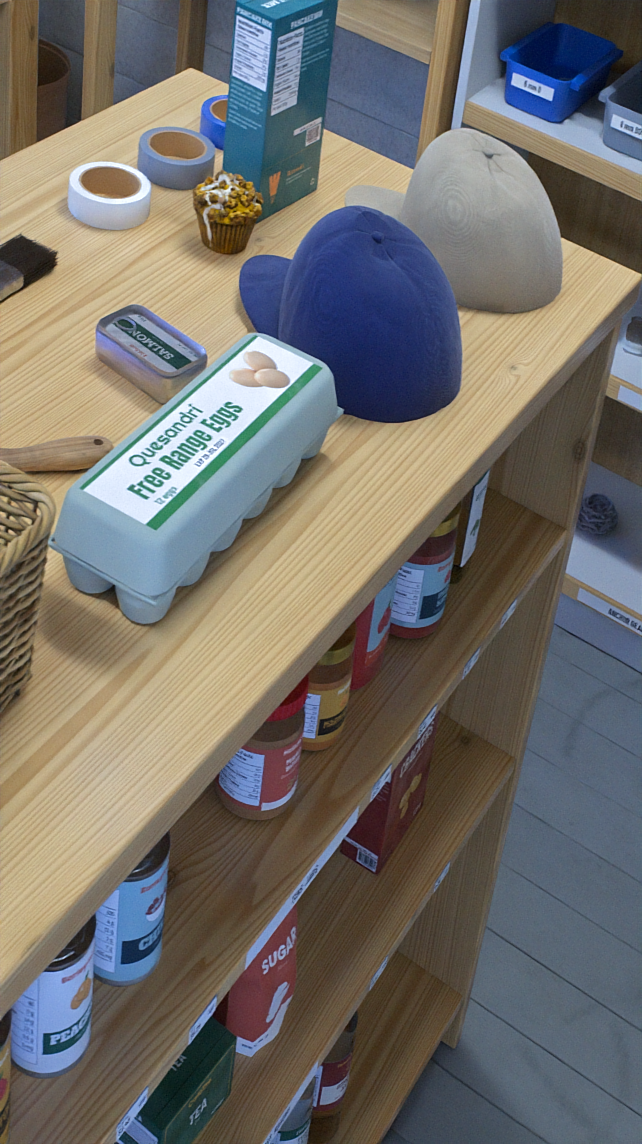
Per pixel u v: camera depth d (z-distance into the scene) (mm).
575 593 2990
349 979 1704
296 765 1402
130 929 1223
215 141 1767
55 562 1172
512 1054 2295
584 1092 2265
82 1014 1171
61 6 3697
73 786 1005
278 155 1632
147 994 1252
